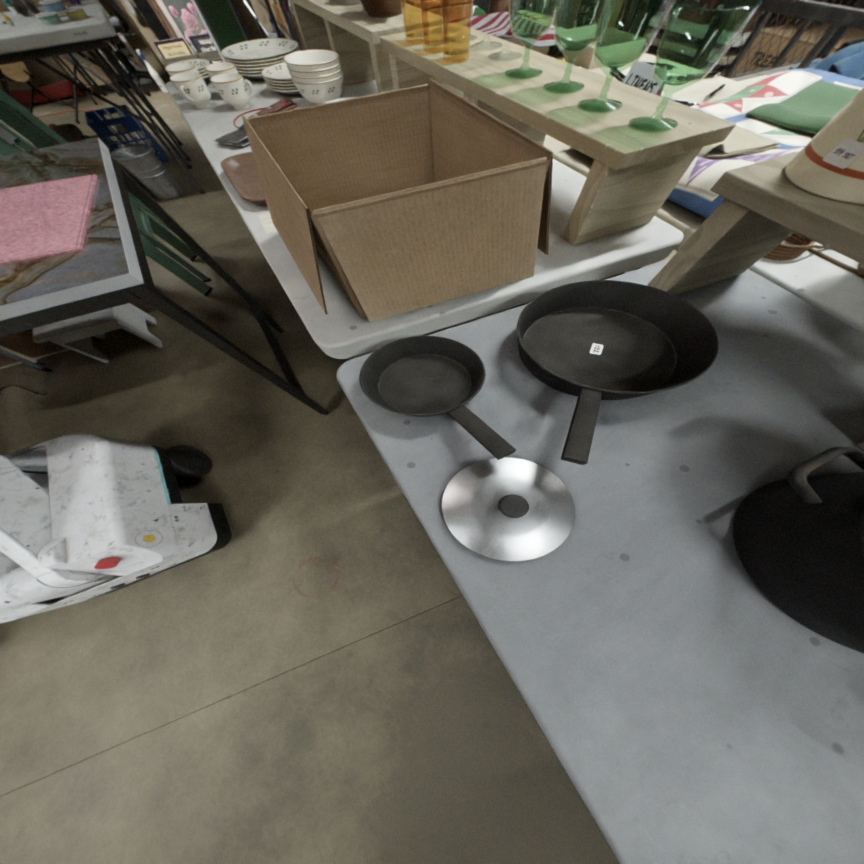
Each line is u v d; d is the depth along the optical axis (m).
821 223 0.247
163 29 2.748
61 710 0.803
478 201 0.307
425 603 0.880
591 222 0.444
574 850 0.658
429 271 0.354
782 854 0.194
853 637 0.205
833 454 0.232
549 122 0.390
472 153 0.390
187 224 1.830
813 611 0.220
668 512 0.291
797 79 0.590
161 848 0.684
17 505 0.635
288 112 0.373
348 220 0.283
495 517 0.277
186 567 0.951
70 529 0.656
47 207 0.529
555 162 0.598
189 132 2.432
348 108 0.389
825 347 0.371
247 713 0.784
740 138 0.530
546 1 2.126
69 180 0.571
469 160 0.403
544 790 0.700
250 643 0.853
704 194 0.461
